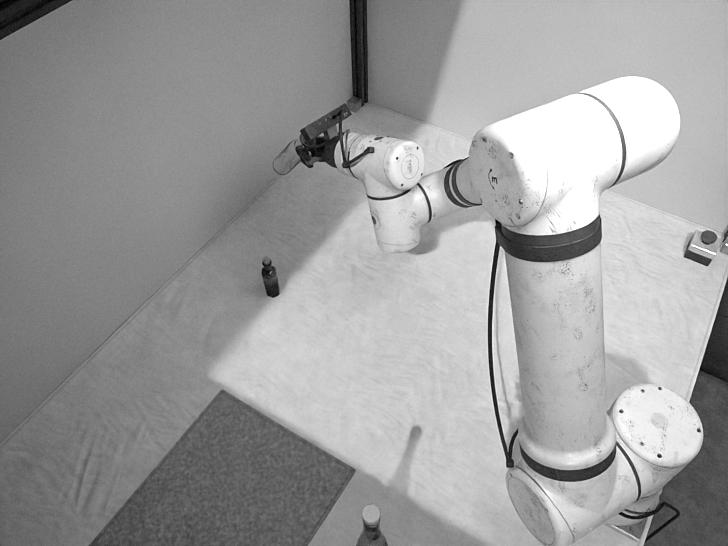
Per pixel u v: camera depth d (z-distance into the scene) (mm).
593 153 722
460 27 1727
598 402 907
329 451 1326
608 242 1707
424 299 1584
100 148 1244
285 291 1601
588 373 869
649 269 1646
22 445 1333
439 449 1329
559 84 1684
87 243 1321
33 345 1305
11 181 1097
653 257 1673
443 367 1457
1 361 1247
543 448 959
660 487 1104
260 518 1232
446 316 1550
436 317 1548
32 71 1044
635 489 1017
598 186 756
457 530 1221
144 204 1426
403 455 1320
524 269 804
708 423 2221
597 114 732
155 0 1207
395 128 2027
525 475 1013
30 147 1102
